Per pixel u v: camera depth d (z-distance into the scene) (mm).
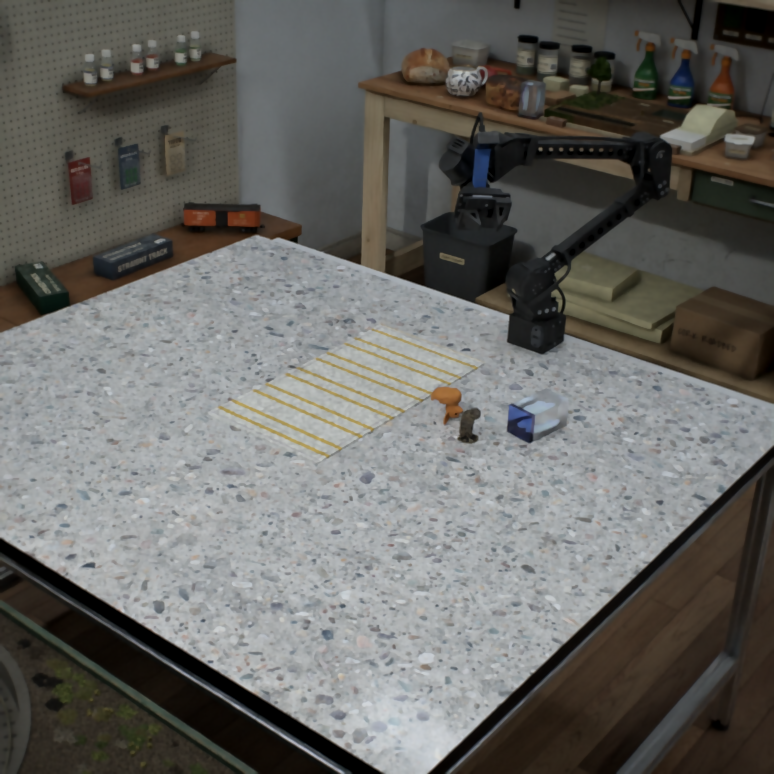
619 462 2369
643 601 3304
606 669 3060
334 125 5040
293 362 2700
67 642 3094
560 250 2730
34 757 1658
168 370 2650
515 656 1865
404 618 1936
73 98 3952
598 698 2967
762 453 2413
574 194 4788
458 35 4878
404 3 4990
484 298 4491
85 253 4187
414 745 1696
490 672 1831
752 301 4132
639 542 2136
